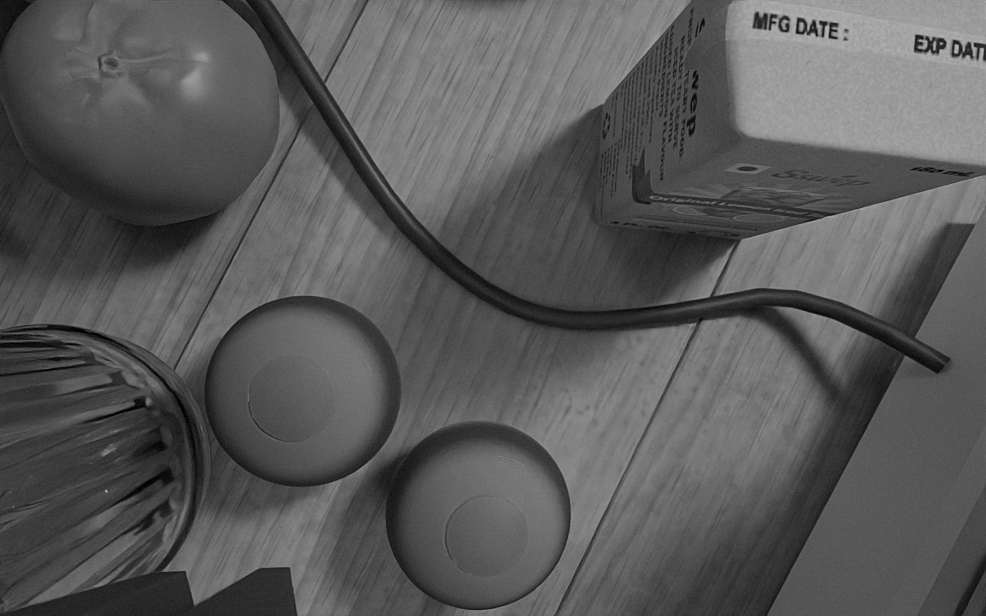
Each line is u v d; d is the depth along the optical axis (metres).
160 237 0.207
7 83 0.159
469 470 0.179
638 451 0.226
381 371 0.181
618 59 0.223
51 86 0.154
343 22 0.213
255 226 0.210
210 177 0.171
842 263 0.233
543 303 0.221
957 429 0.188
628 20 0.223
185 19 0.161
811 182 0.145
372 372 0.178
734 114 0.120
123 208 0.170
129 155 0.159
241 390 0.169
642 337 0.225
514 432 0.193
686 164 0.147
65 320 0.204
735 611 0.230
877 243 0.235
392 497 0.187
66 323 0.204
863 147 0.122
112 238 0.205
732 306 0.221
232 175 0.176
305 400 0.168
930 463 0.191
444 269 0.211
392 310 0.215
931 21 0.123
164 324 0.207
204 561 0.210
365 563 0.215
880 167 0.130
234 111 0.167
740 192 0.160
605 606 0.225
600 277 0.223
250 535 0.211
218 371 0.174
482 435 0.187
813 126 0.120
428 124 0.216
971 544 0.176
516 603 0.221
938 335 0.214
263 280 0.211
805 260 0.232
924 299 0.237
